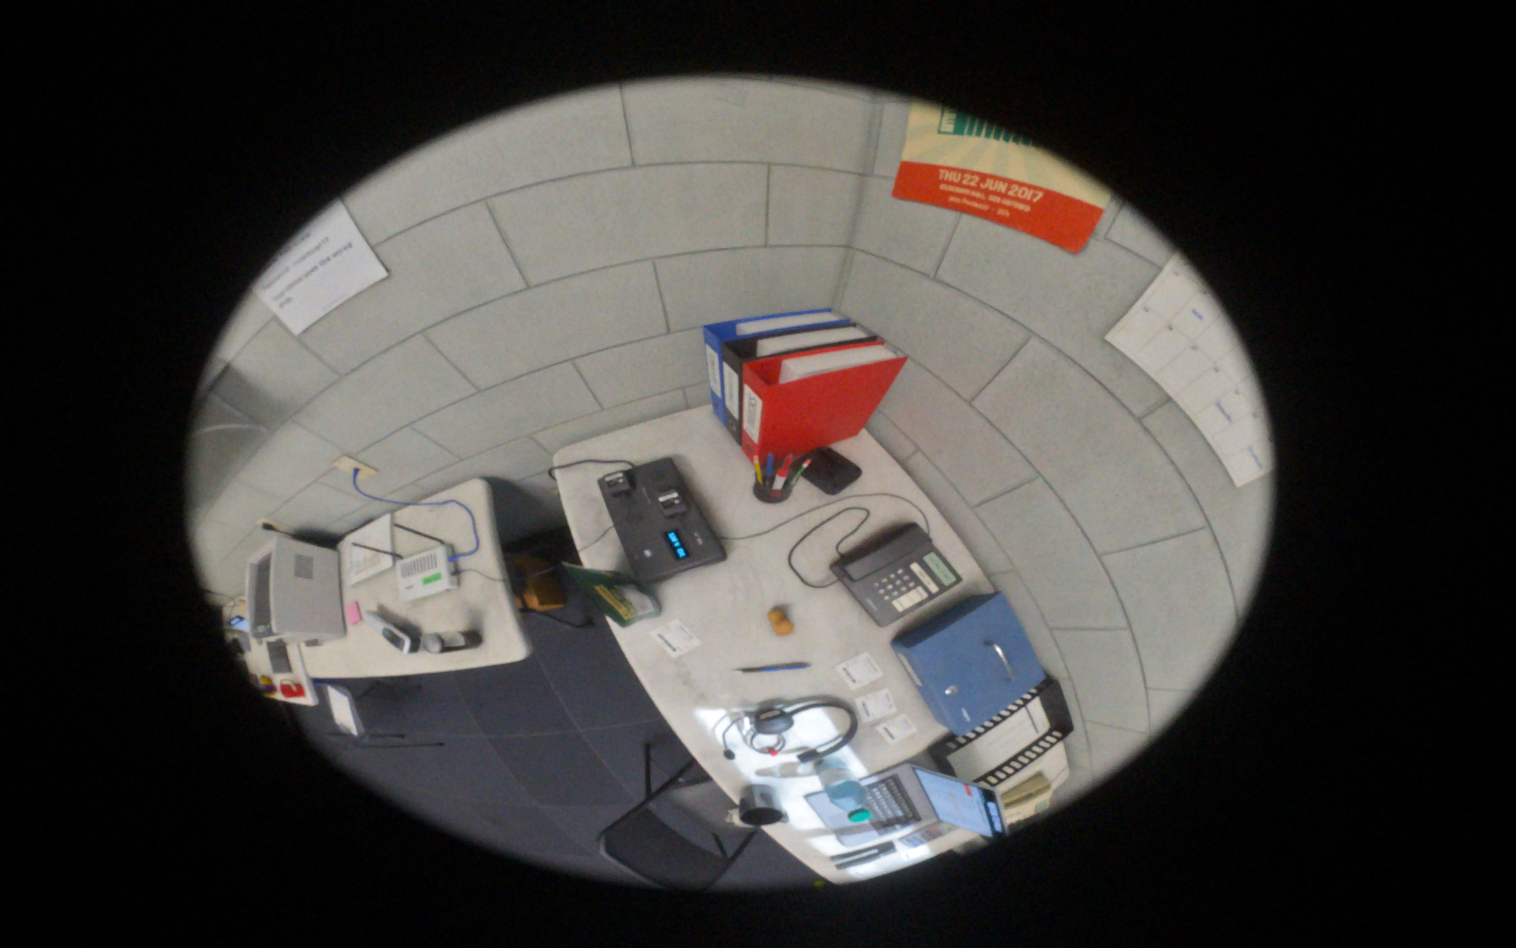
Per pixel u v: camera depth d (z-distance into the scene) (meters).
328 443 0.372
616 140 0.139
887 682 0.452
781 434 0.580
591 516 0.654
